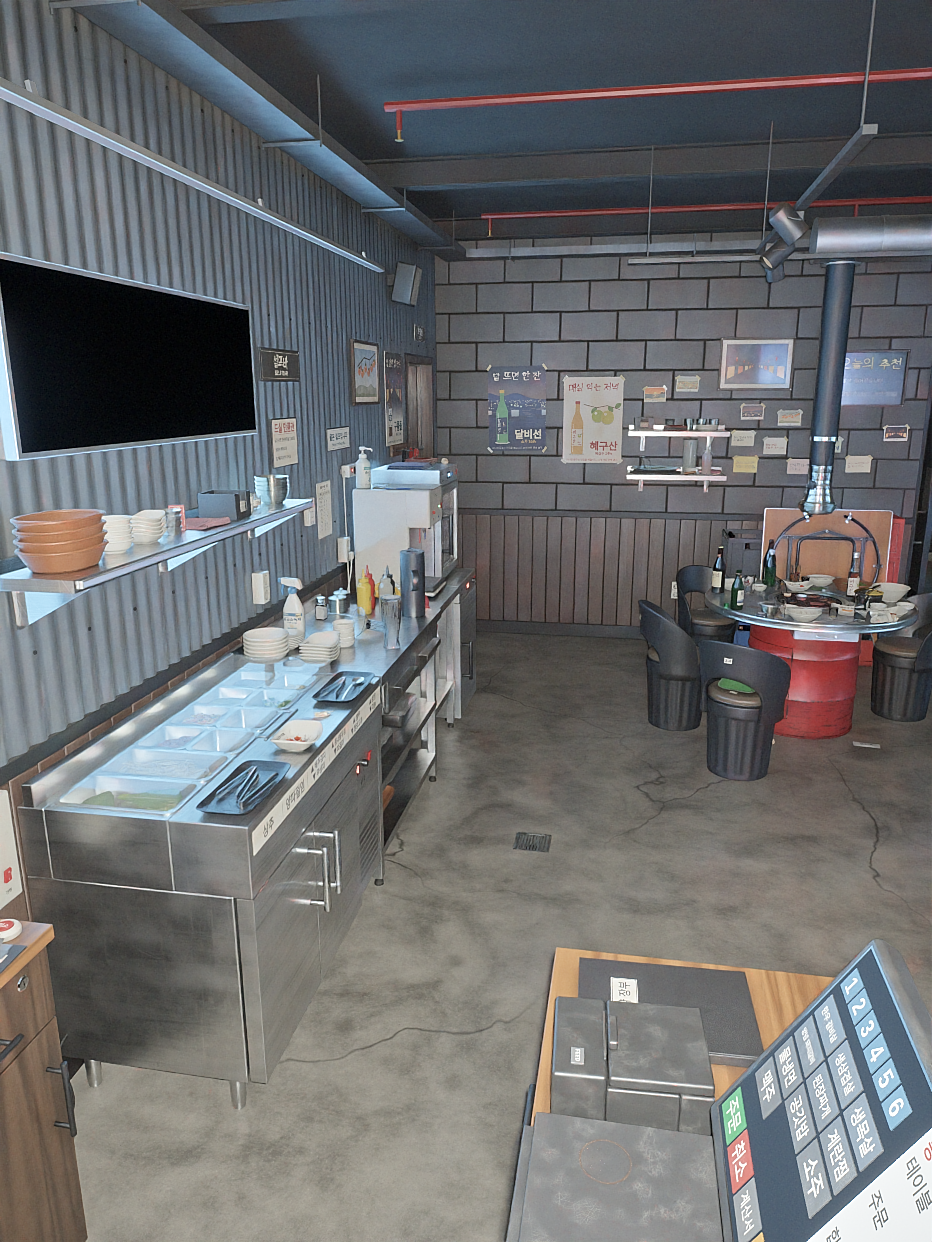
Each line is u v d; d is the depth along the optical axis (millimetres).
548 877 3383
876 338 5817
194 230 2875
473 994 2728
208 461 3051
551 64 2965
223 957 2125
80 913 2171
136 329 2441
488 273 6157
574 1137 961
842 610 4542
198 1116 2272
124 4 2032
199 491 2966
